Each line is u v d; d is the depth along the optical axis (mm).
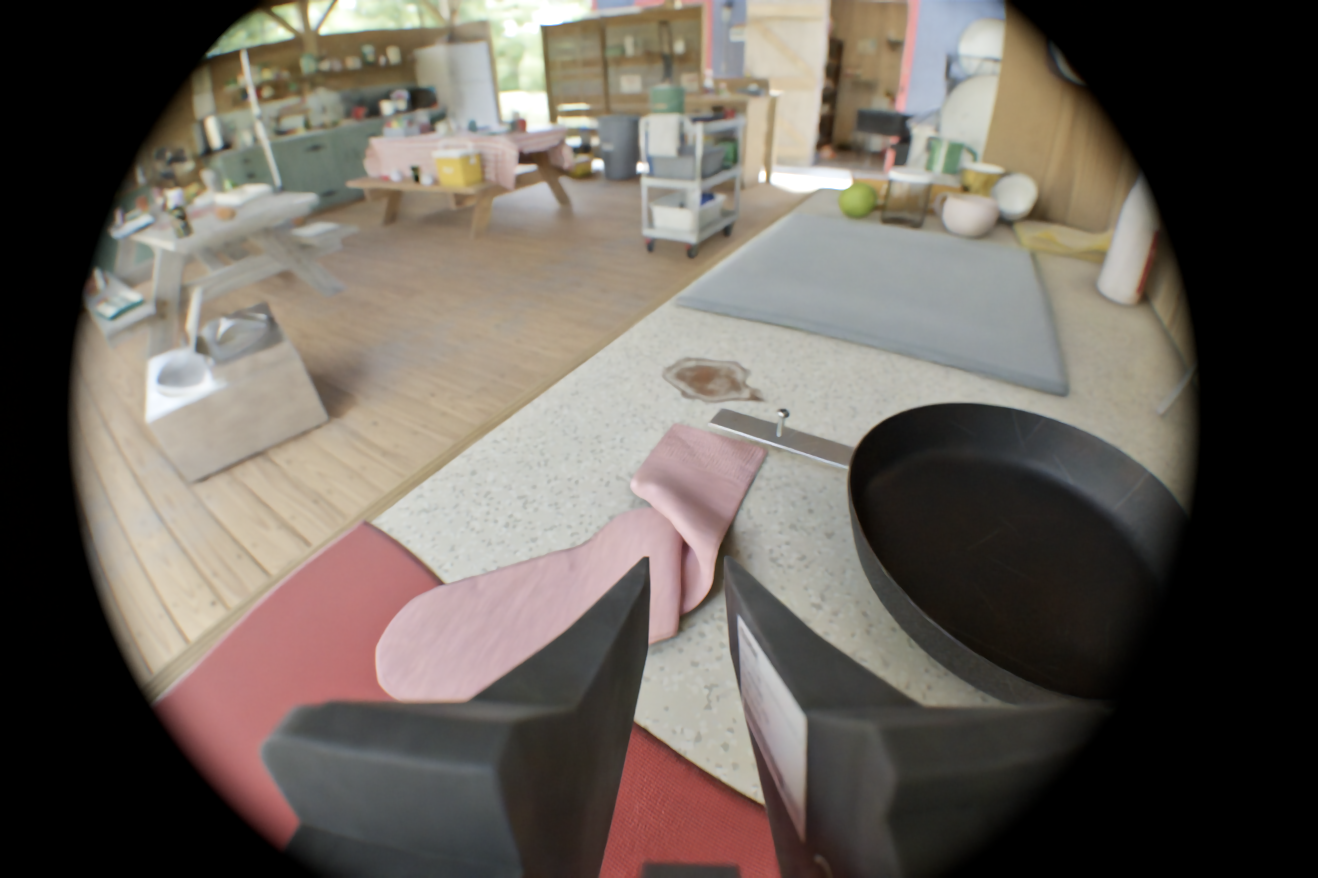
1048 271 655
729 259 672
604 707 77
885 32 6796
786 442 305
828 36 6405
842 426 379
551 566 281
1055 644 221
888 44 6874
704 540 259
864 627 244
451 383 2170
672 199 3569
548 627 250
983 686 198
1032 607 240
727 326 525
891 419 319
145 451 1842
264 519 1527
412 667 232
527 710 57
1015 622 235
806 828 61
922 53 4861
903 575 264
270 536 1467
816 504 315
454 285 3151
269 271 2777
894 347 466
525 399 425
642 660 104
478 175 3734
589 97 5922
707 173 3206
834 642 239
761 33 5502
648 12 4987
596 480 340
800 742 63
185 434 1564
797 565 278
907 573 265
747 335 507
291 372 1748
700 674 230
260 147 4491
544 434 385
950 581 259
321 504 1580
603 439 377
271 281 3497
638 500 324
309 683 226
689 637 245
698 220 3187
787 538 294
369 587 273
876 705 62
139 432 1958
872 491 315
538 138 3928
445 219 4622
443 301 2940
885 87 7251
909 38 4829
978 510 299
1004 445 330
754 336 505
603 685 77
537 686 70
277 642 243
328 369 2326
